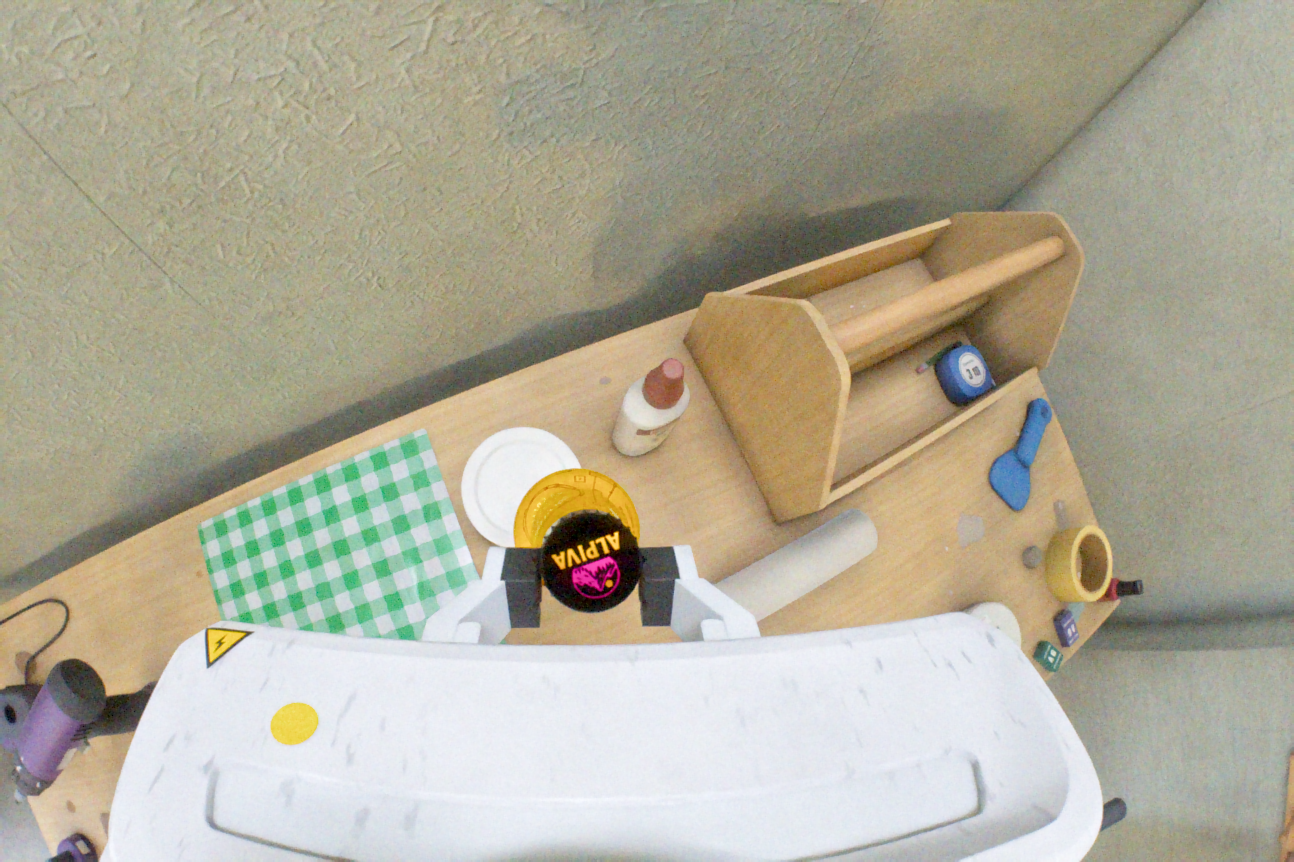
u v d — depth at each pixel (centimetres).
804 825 7.7
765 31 30.9
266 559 50.3
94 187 18.7
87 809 37.9
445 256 42.6
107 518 51.2
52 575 55.1
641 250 55.4
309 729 8.6
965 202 75.6
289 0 17.0
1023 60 40.1
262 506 51.6
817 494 46.2
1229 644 49.9
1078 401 83.0
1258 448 46.8
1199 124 40.2
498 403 57.3
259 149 24.0
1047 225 46.3
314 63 21.0
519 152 34.9
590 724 9.5
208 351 37.3
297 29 18.7
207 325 34.6
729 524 56.7
